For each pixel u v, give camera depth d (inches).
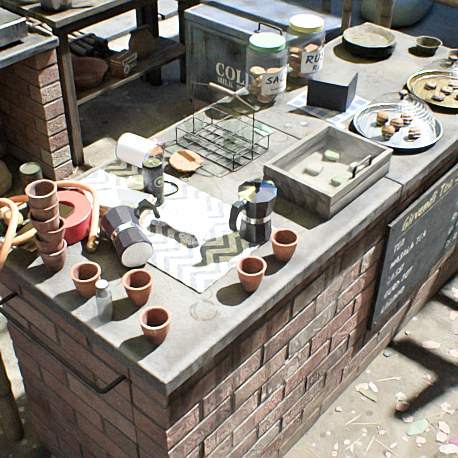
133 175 77.03
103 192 74.50
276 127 85.74
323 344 82.31
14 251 67.14
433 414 93.61
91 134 149.09
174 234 69.11
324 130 79.92
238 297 62.55
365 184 74.59
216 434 69.39
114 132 149.80
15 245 64.08
